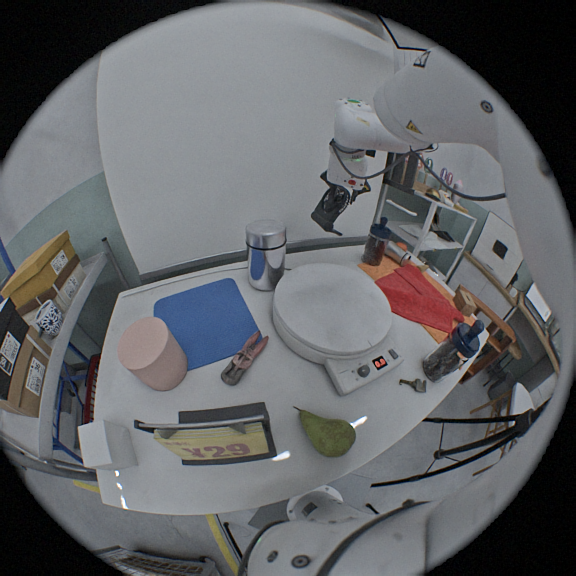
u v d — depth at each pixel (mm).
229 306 416
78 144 213
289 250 891
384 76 248
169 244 587
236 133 400
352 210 729
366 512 460
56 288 282
